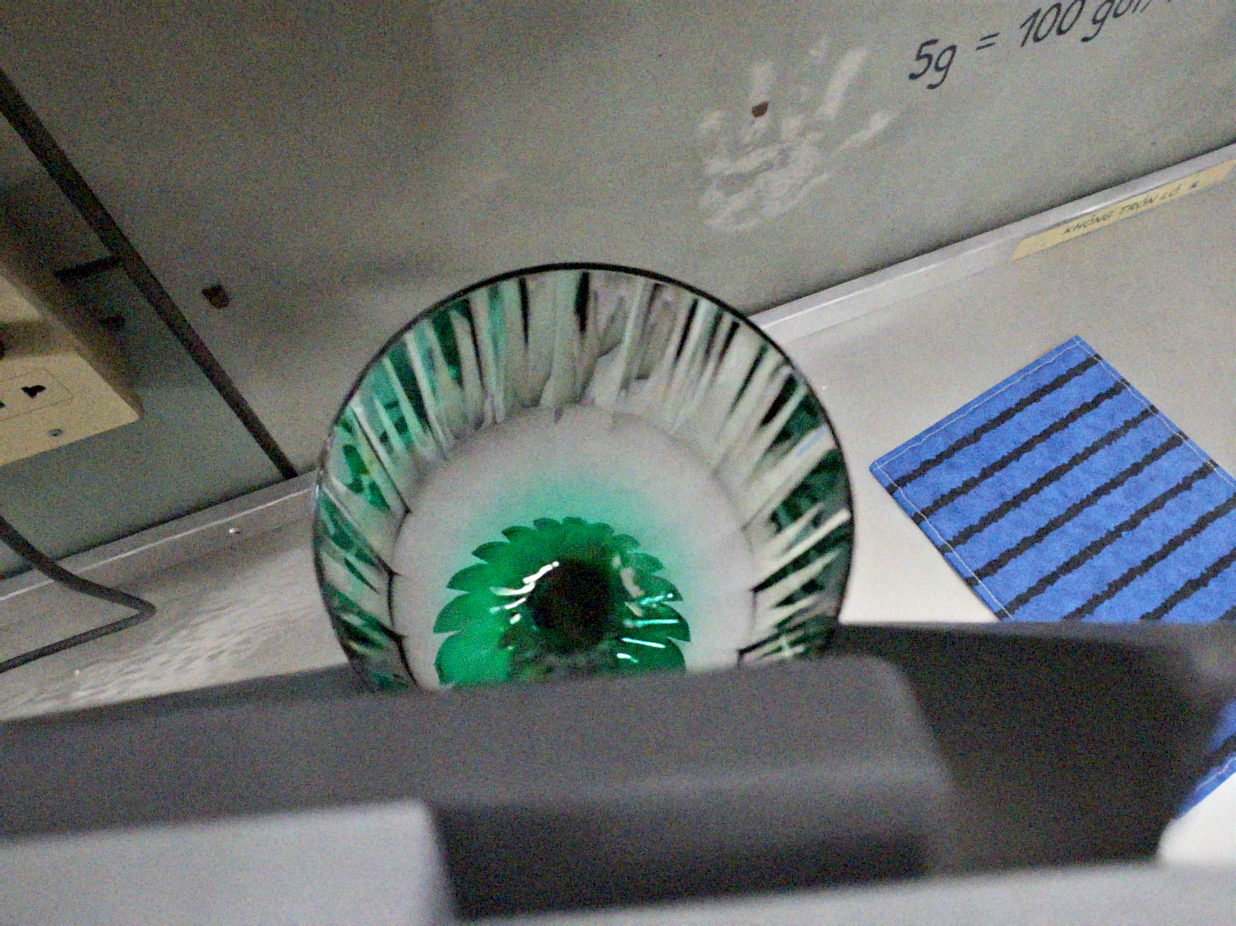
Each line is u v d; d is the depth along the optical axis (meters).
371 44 0.334
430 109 0.368
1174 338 0.633
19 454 0.389
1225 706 0.052
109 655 0.525
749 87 0.430
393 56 0.341
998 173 0.586
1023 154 0.579
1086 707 0.063
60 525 0.500
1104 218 0.665
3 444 0.380
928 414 0.603
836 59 0.438
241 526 0.544
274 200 0.375
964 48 0.470
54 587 0.519
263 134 0.347
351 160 0.373
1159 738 0.055
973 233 0.640
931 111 0.503
